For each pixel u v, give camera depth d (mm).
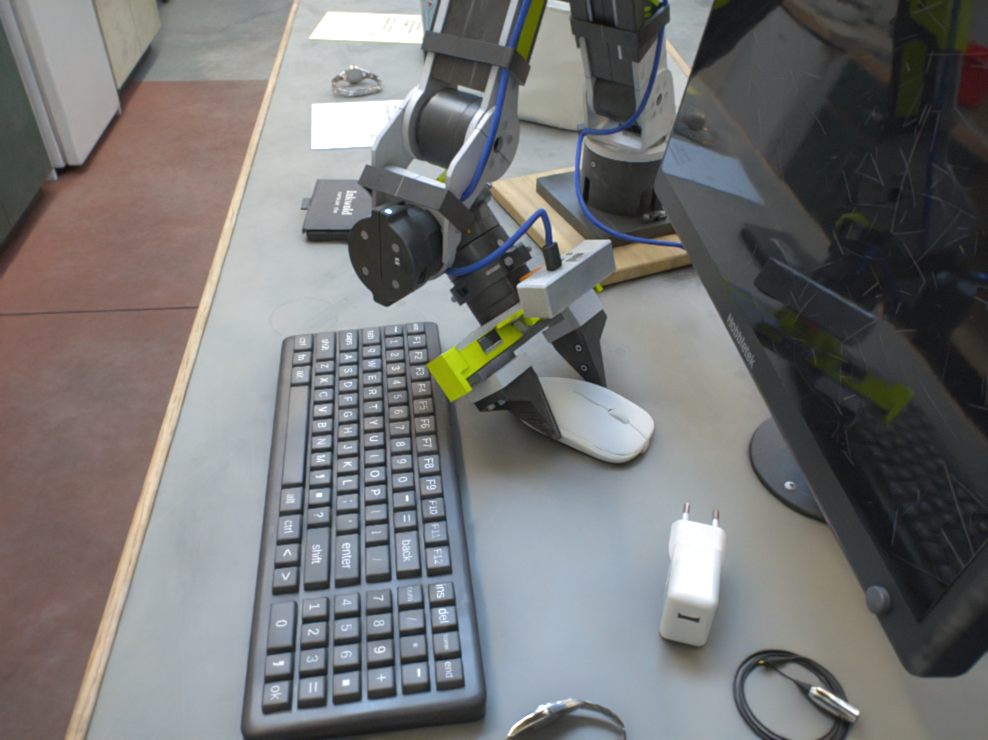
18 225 2646
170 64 3822
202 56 3913
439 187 553
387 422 628
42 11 2653
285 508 558
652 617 521
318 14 1460
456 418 659
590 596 532
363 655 478
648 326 760
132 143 3162
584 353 665
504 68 546
